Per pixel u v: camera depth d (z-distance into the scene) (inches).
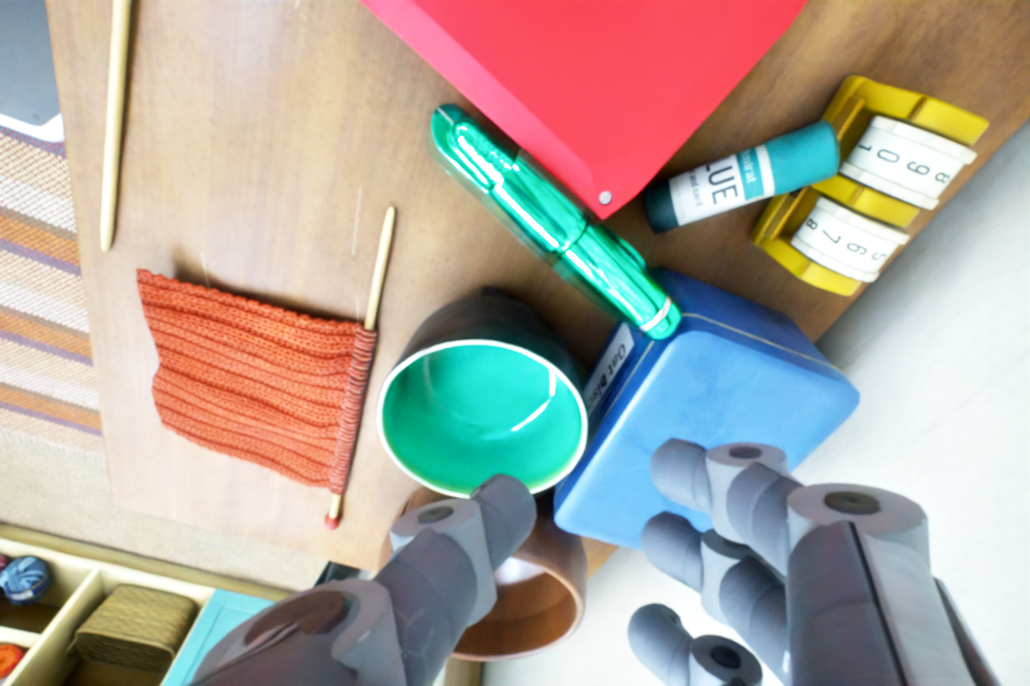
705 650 4.12
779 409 9.58
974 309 9.57
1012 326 8.87
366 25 8.50
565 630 14.05
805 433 9.93
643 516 11.68
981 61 8.54
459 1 5.95
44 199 41.78
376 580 2.68
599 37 6.12
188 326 11.82
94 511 68.26
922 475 9.47
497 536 3.75
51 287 46.91
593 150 6.91
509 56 6.27
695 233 10.52
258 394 13.28
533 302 11.64
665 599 15.37
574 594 12.61
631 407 9.65
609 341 11.92
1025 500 7.88
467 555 3.28
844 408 9.47
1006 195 9.72
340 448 14.21
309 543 17.85
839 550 2.29
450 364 11.57
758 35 6.10
